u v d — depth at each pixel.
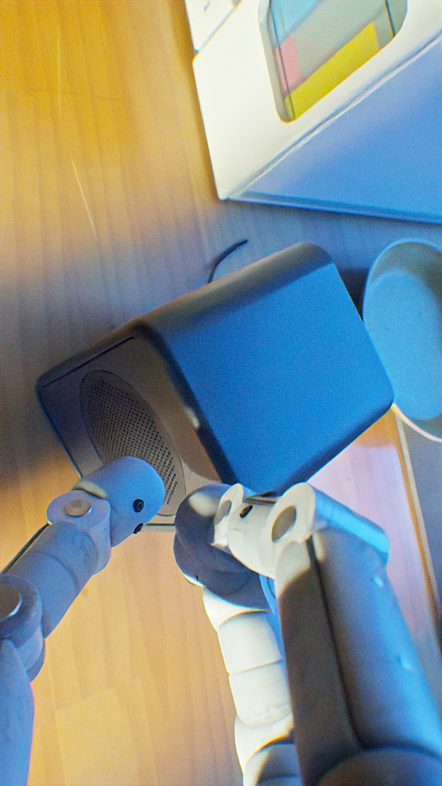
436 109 0.292
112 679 0.268
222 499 0.146
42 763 0.245
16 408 0.267
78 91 0.318
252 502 0.130
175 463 0.203
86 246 0.303
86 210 0.307
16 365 0.271
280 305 0.208
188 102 0.361
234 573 0.145
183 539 0.148
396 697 0.072
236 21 0.325
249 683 0.137
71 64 0.318
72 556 0.137
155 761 0.272
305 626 0.085
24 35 0.306
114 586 0.277
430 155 0.345
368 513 0.381
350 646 0.078
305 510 0.105
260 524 0.118
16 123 0.294
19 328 0.275
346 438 0.217
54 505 0.150
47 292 0.286
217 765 0.289
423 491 0.410
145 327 0.180
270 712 0.133
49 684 0.253
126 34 0.344
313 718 0.073
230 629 0.143
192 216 0.346
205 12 0.346
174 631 0.290
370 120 0.291
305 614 0.087
